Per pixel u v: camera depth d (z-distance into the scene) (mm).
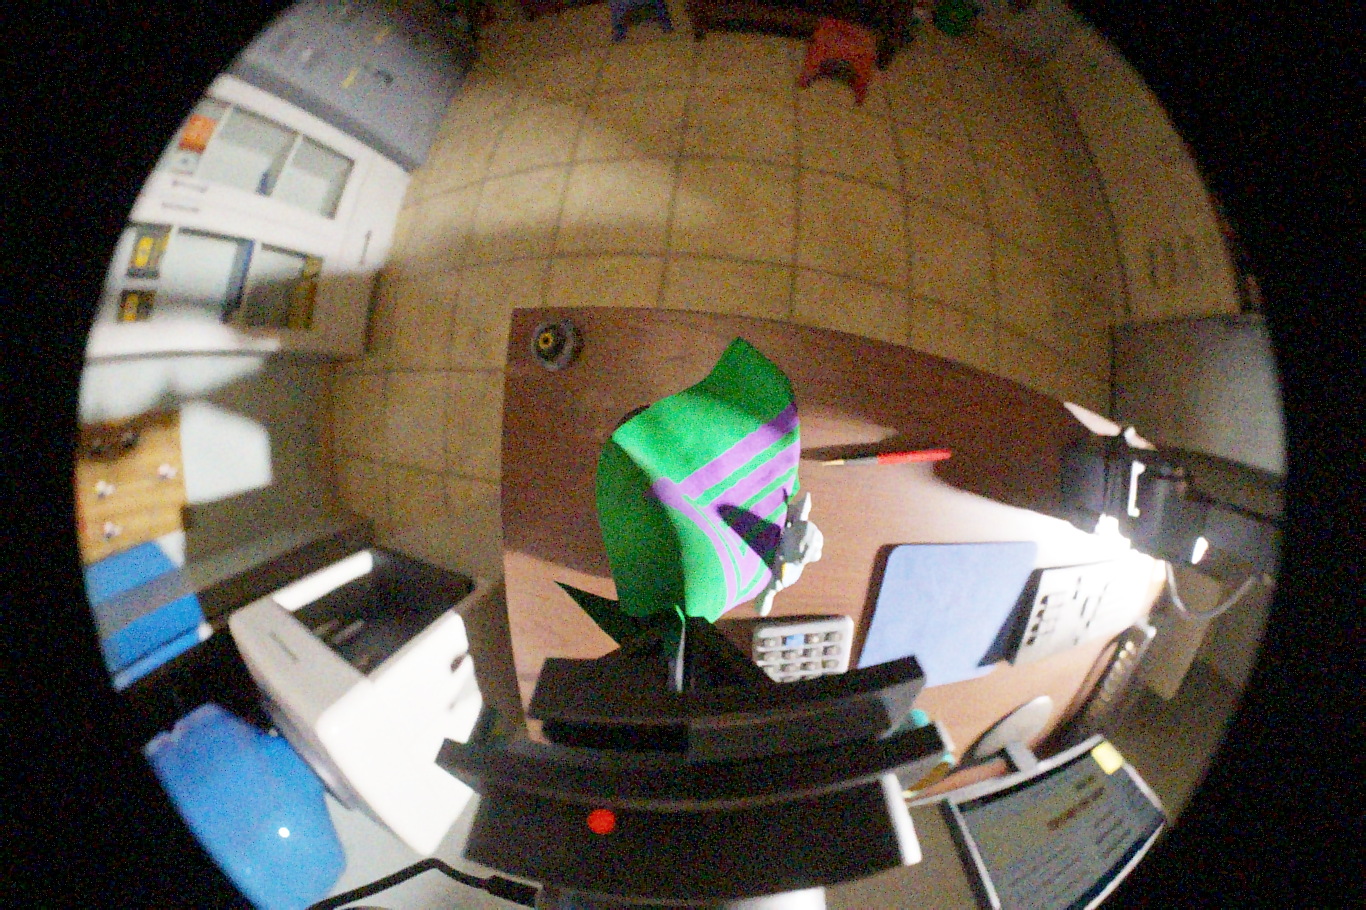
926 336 905
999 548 273
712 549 161
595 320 284
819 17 533
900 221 841
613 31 700
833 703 55
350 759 162
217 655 1225
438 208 982
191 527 402
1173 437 409
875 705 53
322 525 1061
